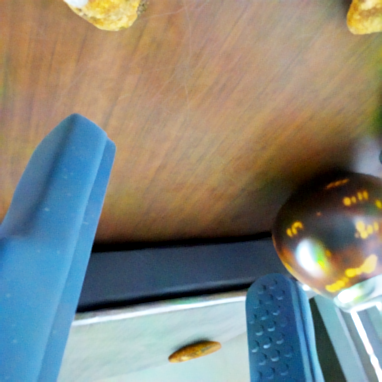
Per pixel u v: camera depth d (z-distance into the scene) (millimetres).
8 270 54
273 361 109
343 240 251
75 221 67
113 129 193
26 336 51
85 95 170
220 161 244
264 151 247
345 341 687
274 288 122
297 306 116
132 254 297
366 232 249
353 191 257
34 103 166
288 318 113
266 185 290
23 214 65
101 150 81
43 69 153
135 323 284
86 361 371
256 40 167
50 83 159
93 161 77
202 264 317
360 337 784
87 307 270
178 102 188
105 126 190
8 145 184
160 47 157
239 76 183
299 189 287
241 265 332
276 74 188
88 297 269
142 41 153
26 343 51
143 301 289
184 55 164
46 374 52
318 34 173
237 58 173
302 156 265
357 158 288
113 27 131
